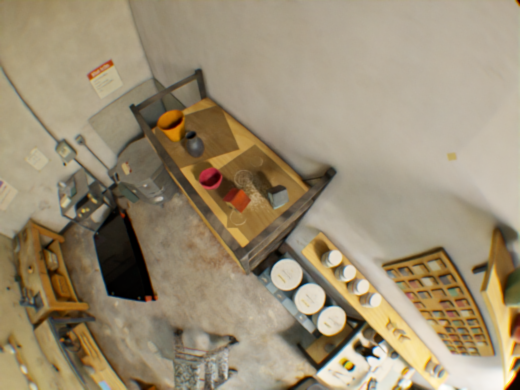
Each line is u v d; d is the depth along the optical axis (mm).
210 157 921
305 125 651
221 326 1859
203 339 1778
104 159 2193
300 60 480
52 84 1073
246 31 543
